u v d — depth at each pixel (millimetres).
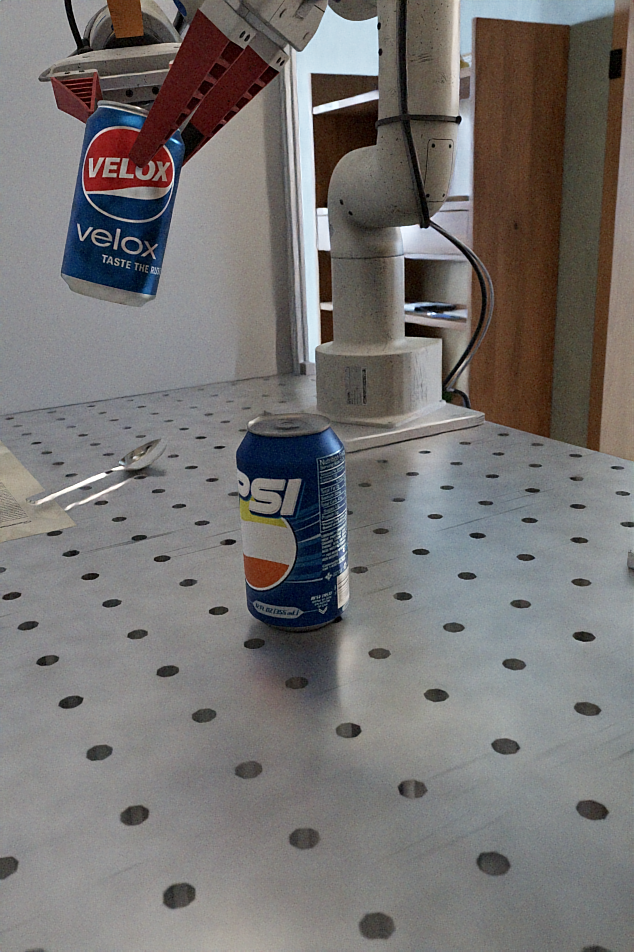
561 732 383
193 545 621
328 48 2955
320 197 2661
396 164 751
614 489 701
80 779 366
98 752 390
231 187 1155
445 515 659
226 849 322
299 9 485
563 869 305
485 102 1958
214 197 1146
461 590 529
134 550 616
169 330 1160
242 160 1153
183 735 393
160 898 300
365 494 715
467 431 900
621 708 399
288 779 360
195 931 285
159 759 377
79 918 293
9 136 998
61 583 565
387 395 887
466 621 489
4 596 552
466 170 2431
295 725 397
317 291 2750
